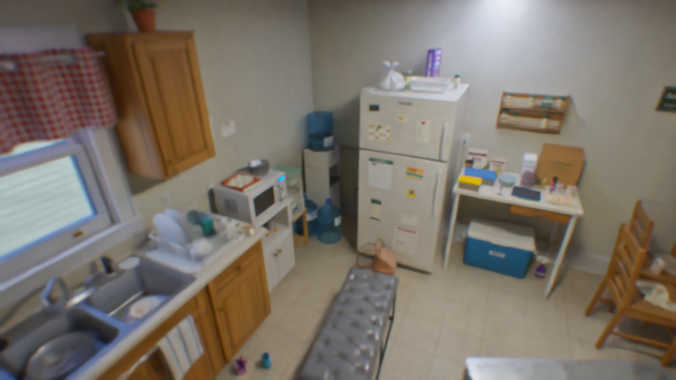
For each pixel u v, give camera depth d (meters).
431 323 2.802
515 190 2.894
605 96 2.725
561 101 2.814
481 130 3.234
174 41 1.838
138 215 2.169
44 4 1.559
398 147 2.831
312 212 3.751
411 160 2.830
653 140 2.713
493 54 2.932
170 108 1.898
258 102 3.034
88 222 1.971
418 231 3.093
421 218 3.022
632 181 2.889
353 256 3.577
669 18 2.388
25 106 1.494
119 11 1.852
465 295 3.076
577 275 3.300
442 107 2.545
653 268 2.663
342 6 3.300
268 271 2.931
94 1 1.736
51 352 1.669
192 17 2.265
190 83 1.984
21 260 1.712
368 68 3.446
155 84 1.797
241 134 2.915
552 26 2.682
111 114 1.792
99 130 1.869
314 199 3.997
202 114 2.104
